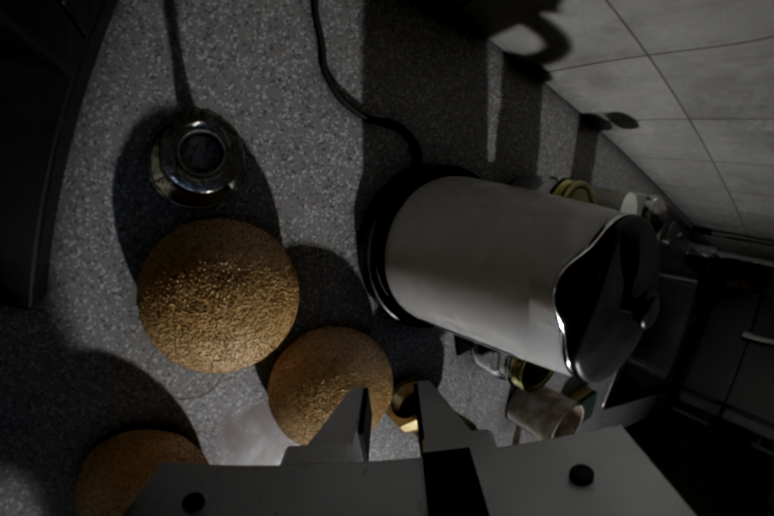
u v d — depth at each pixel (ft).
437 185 1.066
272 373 1.042
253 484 0.282
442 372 1.492
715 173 1.632
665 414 7.225
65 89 0.605
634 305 0.645
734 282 3.402
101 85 0.722
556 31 1.066
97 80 0.714
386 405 1.117
